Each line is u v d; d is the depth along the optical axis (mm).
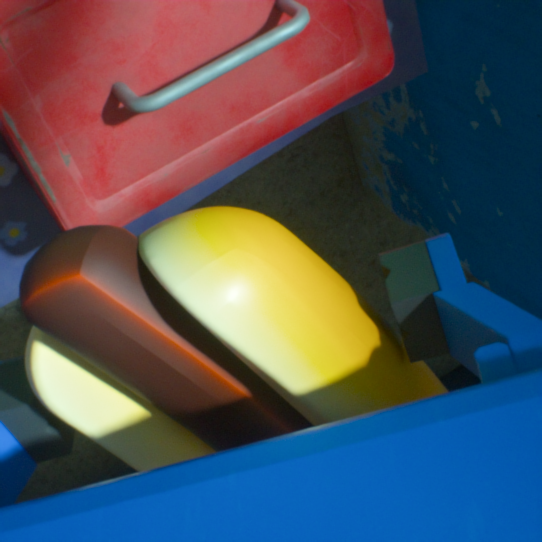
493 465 128
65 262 153
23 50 393
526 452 127
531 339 151
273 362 160
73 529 143
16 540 145
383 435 137
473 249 1374
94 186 443
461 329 167
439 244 176
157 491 143
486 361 151
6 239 512
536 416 131
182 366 166
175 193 466
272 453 142
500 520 121
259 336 157
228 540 132
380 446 136
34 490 1657
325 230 1672
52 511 147
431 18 1115
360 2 460
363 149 1549
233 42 439
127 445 183
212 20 428
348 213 1678
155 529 138
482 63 1068
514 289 1323
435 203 1406
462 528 122
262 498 136
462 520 123
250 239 159
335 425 142
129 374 167
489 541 120
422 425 136
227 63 408
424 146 1330
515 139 1095
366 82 488
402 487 130
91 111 422
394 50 575
